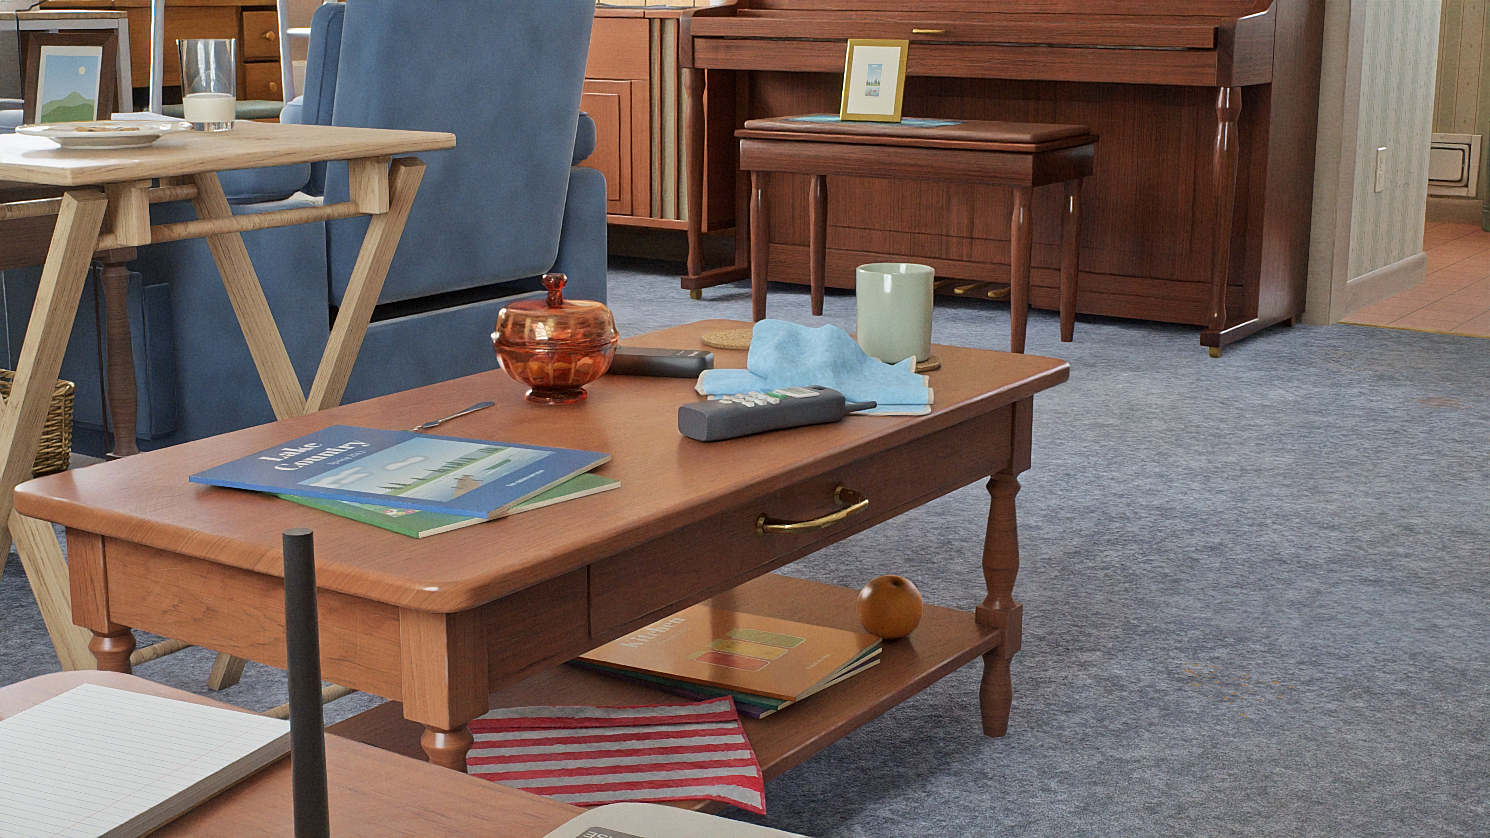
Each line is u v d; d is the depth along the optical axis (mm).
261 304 2149
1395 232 5292
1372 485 3285
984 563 2140
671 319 4867
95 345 2926
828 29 4741
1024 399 2093
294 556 389
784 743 1813
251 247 2781
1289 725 2216
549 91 3129
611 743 1805
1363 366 4314
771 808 1987
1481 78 6813
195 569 1504
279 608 1458
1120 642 2494
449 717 1375
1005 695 2164
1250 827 1947
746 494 1594
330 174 2875
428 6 2837
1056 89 4755
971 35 4533
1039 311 5015
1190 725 2215
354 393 2973
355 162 1970
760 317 4686
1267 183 4493
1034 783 2053
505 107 3057
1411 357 4422
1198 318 4643
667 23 5238
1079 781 2058
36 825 559
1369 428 3709
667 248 5901
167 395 2905
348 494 1504
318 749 399
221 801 596
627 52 5315
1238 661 2426
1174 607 2636
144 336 2866
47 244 2528
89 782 589
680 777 1729
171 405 2914
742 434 1736
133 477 1592
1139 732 2194
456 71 2933
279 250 2797
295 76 6054
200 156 1747
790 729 1847
